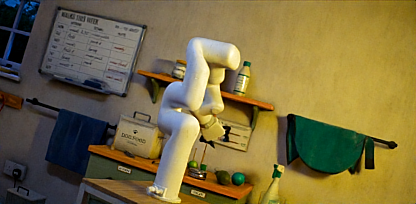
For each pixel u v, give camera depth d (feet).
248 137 8.087
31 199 8.011
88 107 8.821
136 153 7.445
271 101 8.110
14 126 9.138
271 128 8.062
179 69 8.053
